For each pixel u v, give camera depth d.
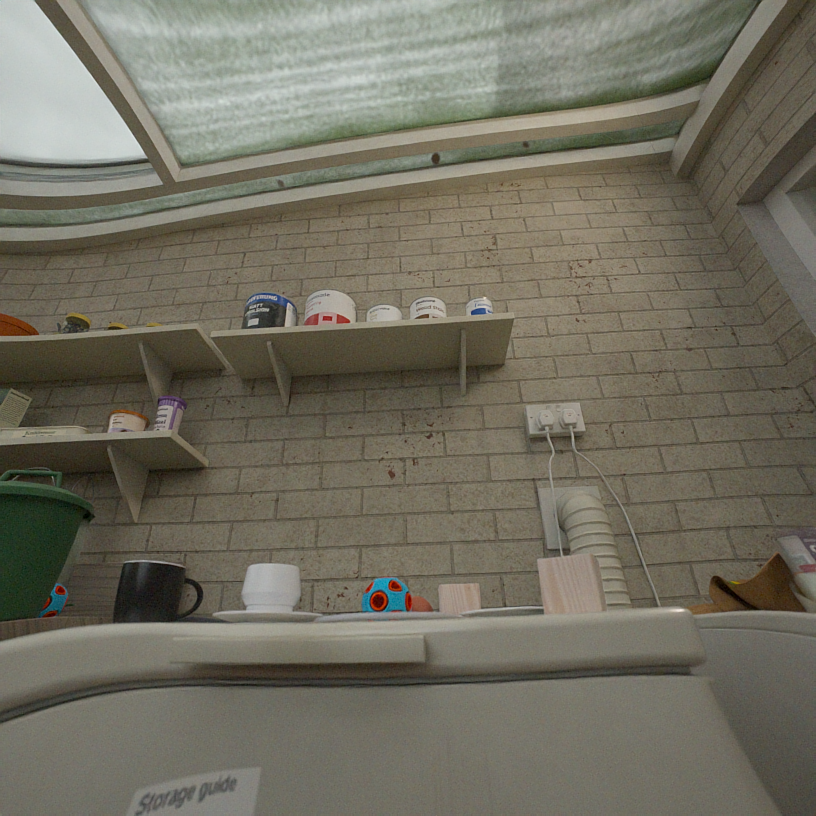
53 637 0.500
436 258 1.562
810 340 1.200
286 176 1.692
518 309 1.435
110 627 0.501
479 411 1.275
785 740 0.579
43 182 1.582
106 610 1.050
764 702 0.587
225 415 1.325
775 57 1.386
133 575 0.631
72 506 0.773
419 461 1.216
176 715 0.457
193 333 1.244
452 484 1.180
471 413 1.274
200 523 1.176
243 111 1.465
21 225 1.725
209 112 1.453
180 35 1.297
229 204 1.708
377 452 1.237
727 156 1.481
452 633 0.474
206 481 1.231
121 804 0.436
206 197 1.717
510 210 1.650
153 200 1.691
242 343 1.224
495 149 1.705
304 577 1.096
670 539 1.078
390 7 1.286
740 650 0.603
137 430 1.190
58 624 0.730
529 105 1.569
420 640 0.443
